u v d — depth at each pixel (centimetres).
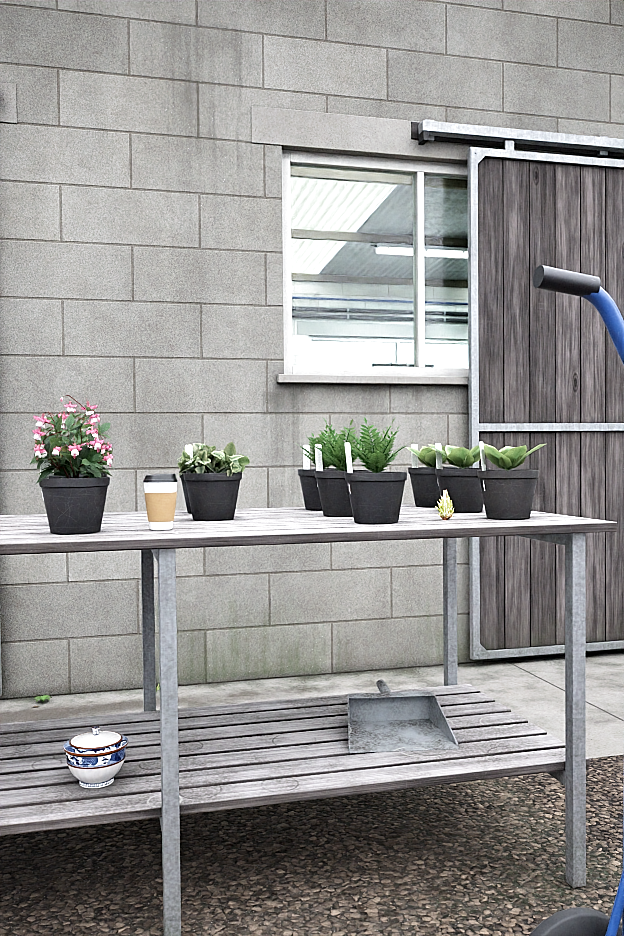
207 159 320.5
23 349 305.8
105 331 312.8
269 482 329.7
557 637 356.6
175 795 150.5
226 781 165.2
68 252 308.8
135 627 318.3
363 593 340.5
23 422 306.4
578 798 170.9
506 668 343.9
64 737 191.6
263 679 331.1
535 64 353.5
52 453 170.2
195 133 319.2
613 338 119.8
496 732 192.0
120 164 312.6
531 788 222.1
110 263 312.6
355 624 340.0
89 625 314.1
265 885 173.8
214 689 317.8
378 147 336.9
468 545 351.4
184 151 318.3
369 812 208.4
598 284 117.3
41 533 158.9
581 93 359.2
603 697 302.4
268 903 166.9
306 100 329.5
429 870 179.3
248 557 328.4
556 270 115.9
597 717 280.0
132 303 315.0
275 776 167.6
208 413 323.1
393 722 198.9
